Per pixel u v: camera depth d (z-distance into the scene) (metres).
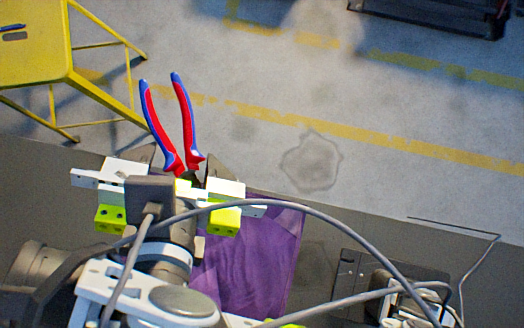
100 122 1.362
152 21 1.622
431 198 1.570
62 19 0.948
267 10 1.633
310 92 1.603
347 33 1.629
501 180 1.581
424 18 1.598
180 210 0.325
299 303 0.650
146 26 1.619
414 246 0.662
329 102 1.601
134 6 1.627
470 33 1.609
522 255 0.663
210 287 0.650
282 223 0.661
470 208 1.569
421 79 1.615
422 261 0.659
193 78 1.602
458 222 1.563
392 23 1.636
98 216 0.330
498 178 1.581
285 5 1.636
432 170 1.581
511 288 0.657
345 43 1.625
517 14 1.639
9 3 0.949
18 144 0.668
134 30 1.617
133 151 0.380
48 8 0.949
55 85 1.591
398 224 0.665
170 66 1.605
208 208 0.255
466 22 1.599
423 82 1.614
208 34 1.620
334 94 1.604
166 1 1.631
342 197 1.565
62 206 0.659
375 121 1.596
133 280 0.221
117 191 0.327
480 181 1.579
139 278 0.227
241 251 0.656
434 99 1.608
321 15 1.634
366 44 1.626
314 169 1.574
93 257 0.238
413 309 0.394
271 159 1.575
